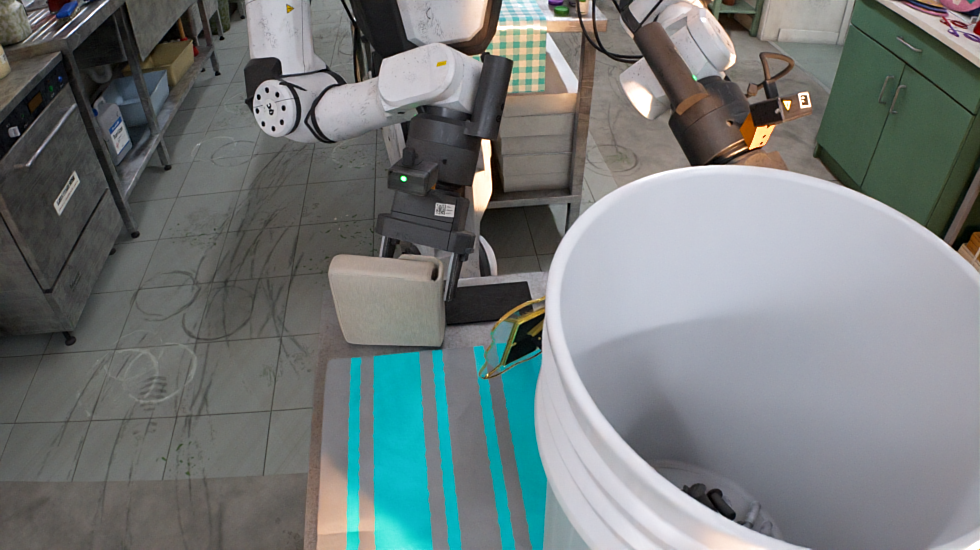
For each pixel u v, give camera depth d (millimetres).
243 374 1908
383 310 752
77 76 1942
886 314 428
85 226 2042
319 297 2164
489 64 686
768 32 3997
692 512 243
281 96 786
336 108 786
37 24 2000
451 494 645
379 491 648
